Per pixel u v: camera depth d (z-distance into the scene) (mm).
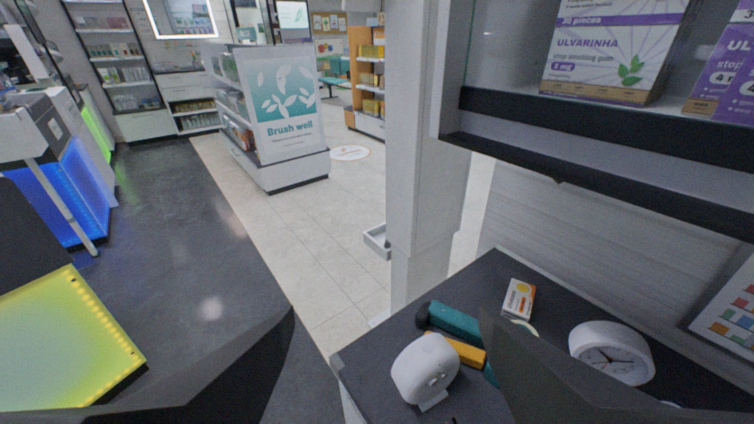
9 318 918
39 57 2452
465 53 338
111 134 4012
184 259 2017
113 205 2647
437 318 487
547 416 76
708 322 414
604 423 59
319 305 1658
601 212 484
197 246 2138
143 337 1501
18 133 1537
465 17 316
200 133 4452
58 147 1919
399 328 500
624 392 66
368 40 3966
